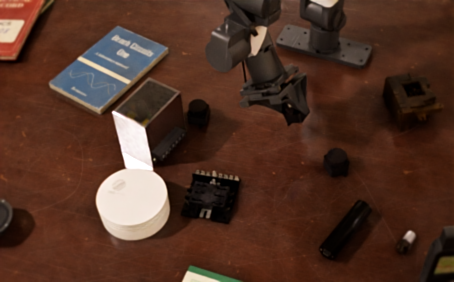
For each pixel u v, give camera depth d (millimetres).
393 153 1172
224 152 1195
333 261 1028
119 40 1408
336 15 1252
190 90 1310
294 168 1161
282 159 1177
